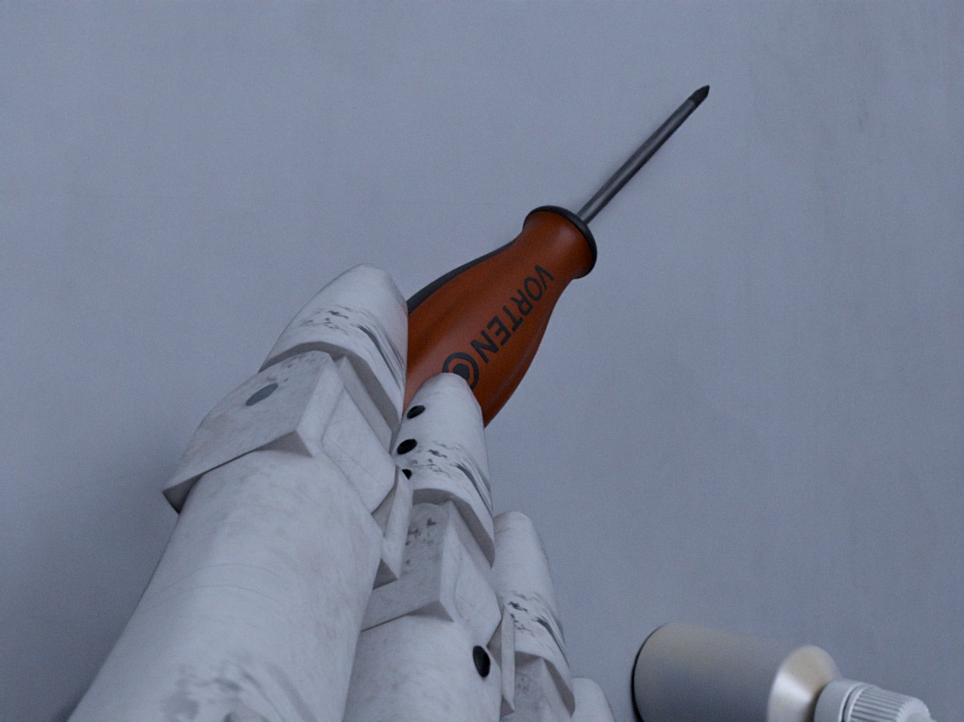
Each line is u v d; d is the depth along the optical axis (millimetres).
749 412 225
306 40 162
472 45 186
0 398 125
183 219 144
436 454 89
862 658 242
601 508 191
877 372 264
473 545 84
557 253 166
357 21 169
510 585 97
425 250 172
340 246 161
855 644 241
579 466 189
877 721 147
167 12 147
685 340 214
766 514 224
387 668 62
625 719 188
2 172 129
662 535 201
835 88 270
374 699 60
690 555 206
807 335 245
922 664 260
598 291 199
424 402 103
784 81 254
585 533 188
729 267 228
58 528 128
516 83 192
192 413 141
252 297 150
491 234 182
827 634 234
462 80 183
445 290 150
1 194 128
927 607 266
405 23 176
